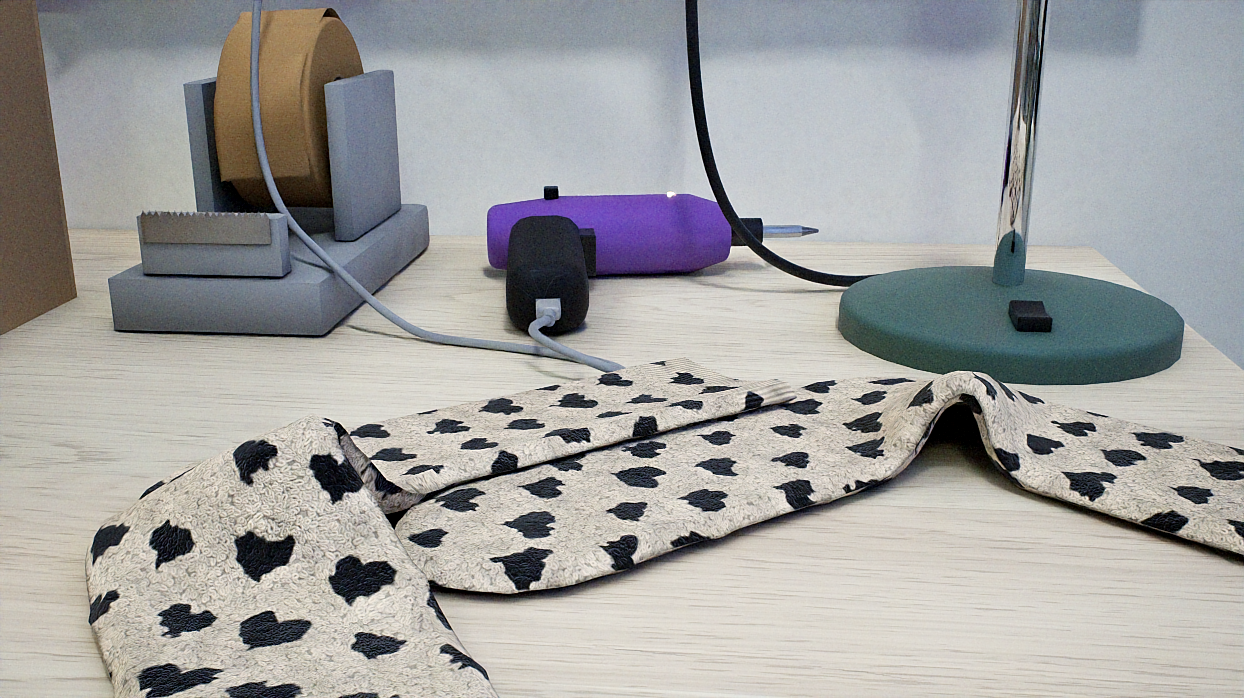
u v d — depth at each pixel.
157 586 0.308
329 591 0.304
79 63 0.778
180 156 0.788
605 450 0.404
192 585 0.307
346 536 0.311
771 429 0.421
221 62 0.609
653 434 0.417
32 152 0.588
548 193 0.654
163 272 0.557
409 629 0.292
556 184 0.766
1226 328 0.746
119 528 0.325
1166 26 0.700
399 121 0.766
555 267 0.549
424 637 0.290
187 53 0.768
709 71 0.735
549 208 0.650
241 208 0.660
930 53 0.718
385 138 0.672
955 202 0.742
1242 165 0.717
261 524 0.311
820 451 0.402
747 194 0.755
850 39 0.721
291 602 0.302
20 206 0.579
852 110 0.733
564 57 0.743
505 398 0.454
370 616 0.297
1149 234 0.735
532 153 0.762
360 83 0.627
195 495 0.317
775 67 0.730
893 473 0.389
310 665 0.278
